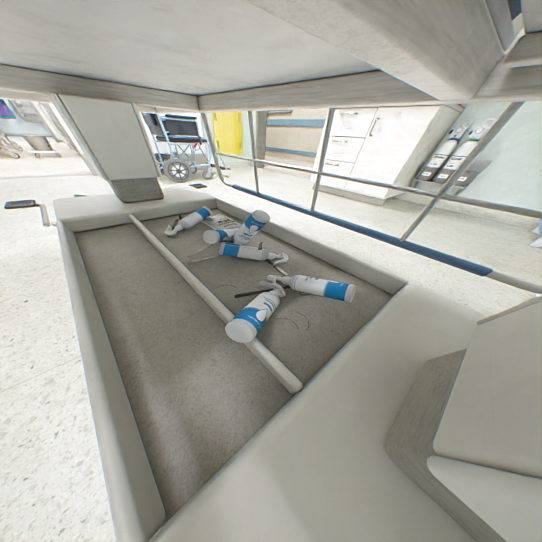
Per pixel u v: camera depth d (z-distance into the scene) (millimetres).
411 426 163
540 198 1396
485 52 191
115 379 243
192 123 1854
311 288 369
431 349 267
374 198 1799
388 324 299
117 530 135
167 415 233
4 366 471
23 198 1460
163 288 416
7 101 5829
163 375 270
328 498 152
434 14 121
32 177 1990
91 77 476
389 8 101
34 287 696
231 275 466
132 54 303
